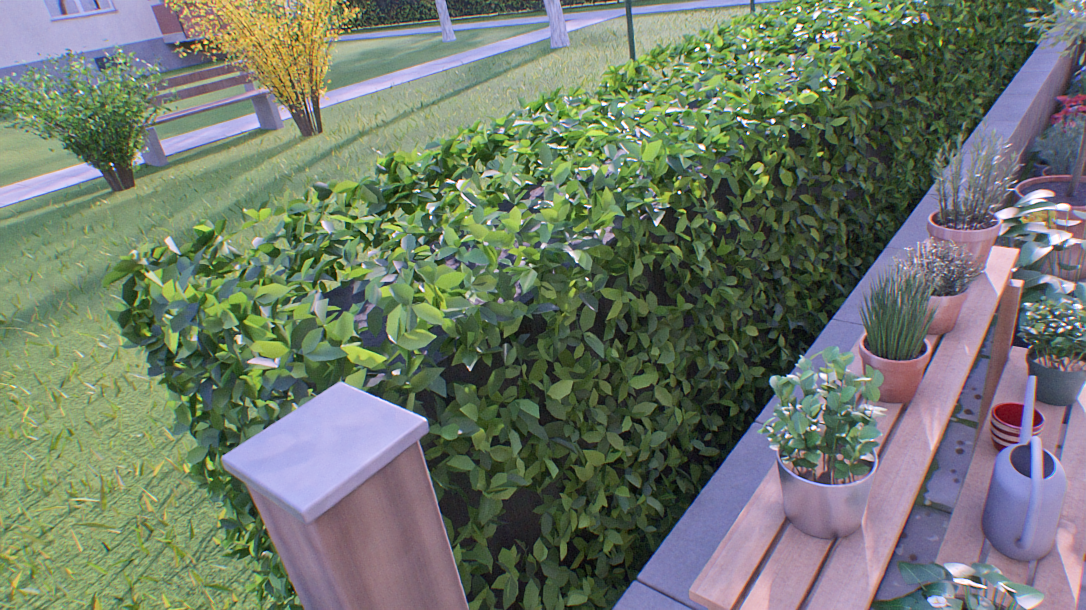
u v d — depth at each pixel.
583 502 1.075
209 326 0.796
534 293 0.941
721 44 2.049
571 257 0.948
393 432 0.455
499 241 0.893
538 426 0.934
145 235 5.239
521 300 1.031
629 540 1.270
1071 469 1.324
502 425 0.895
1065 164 2.948
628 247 1.112
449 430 0.794
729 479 1.370
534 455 0.993
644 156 1.144
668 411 1.343
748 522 0.997
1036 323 1.459
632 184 1.132
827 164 1.832
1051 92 4.037
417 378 0.755
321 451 0.448
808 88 1.565
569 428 1.040
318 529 0.419
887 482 1.024
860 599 0.860
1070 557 1.157
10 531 2.190
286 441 0.465
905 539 1.717
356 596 0.452
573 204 0.968
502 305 0.852
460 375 0.944
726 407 1.726
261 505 0.469
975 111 3.483
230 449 0.952
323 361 0.689
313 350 0.675
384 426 0.463
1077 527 1.207
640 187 1.141
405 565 0.483
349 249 1.013
